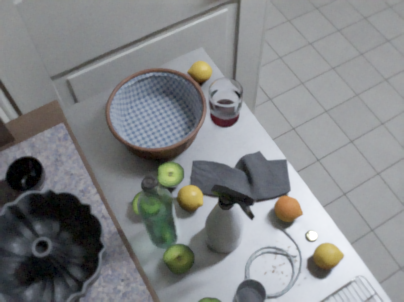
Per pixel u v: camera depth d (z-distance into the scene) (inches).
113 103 46.68
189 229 43.32
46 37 48.15
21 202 37.97
